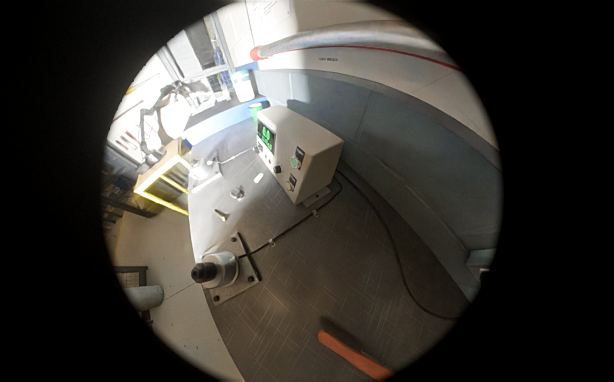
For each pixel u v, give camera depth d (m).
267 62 0.369
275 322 0.180
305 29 0.167
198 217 0.312
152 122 0.651
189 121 0.568
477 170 0.096
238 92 0.565
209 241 0.274
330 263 0.247
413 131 0.168
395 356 0.116
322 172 0.265
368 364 0.103
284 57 0.284
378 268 0.230
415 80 0.105
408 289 0.187
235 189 0.364
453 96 0.077
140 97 0.456
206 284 0.165
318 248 0.266
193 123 0.527
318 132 0.230
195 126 0.510
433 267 0.207
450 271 0.185
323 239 0.277
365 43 0.103
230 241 0.263
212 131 0.602
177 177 1.341
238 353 0.136
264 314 0.189
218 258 0.194
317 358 0.136
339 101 0.276
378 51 0.115
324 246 0.268
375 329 0.158
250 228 0.295
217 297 0.188
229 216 0.314
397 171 0.248
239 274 0.223
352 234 0.280
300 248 0.268
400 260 0.233
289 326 0.176
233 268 0.214
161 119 0.697
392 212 0.303
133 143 0.614
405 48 0.074
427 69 0.083
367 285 0.213
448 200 0.158
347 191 0.346
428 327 0.133
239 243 0.261
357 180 0.367
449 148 0.125
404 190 0.254
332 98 0.288
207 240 0.275
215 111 0.584
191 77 0.651
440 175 0.158
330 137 0.220
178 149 0.628
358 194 0.340
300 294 0.213
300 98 0.402
